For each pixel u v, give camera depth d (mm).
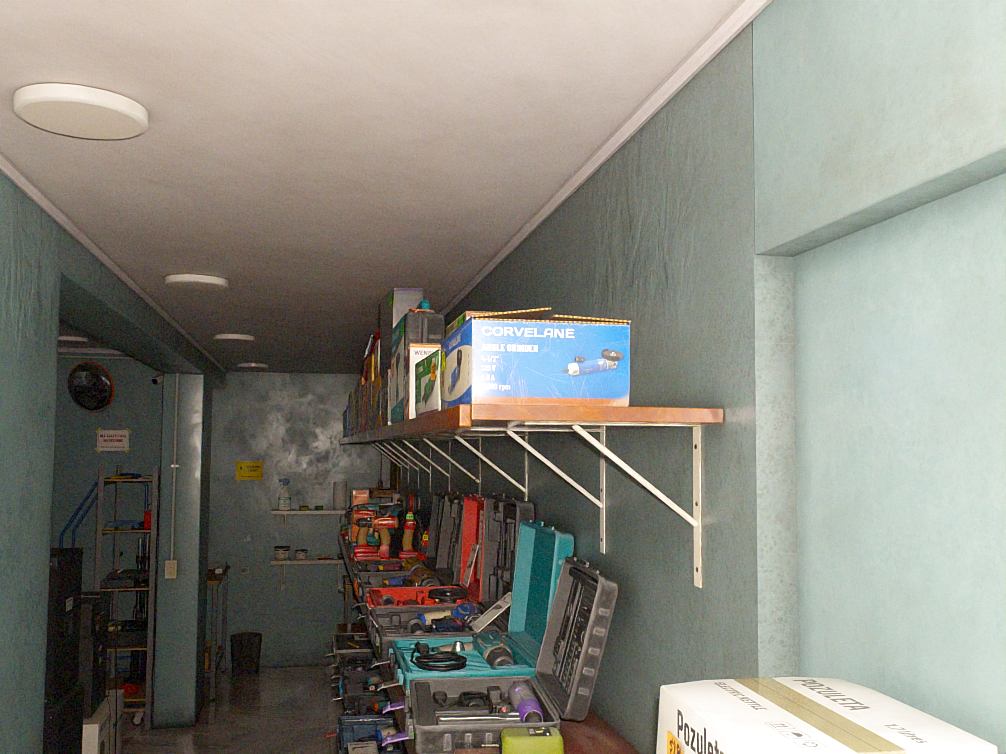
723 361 1408
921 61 962
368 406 3756
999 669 919
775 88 1266
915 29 972
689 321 1537
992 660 929
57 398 7535
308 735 5932
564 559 2086
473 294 3594
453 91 1670
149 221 2646
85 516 7523
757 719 936
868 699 1015
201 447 6211
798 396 1308
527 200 2396
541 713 1811
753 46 1332
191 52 1512
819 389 1254
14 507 2248
